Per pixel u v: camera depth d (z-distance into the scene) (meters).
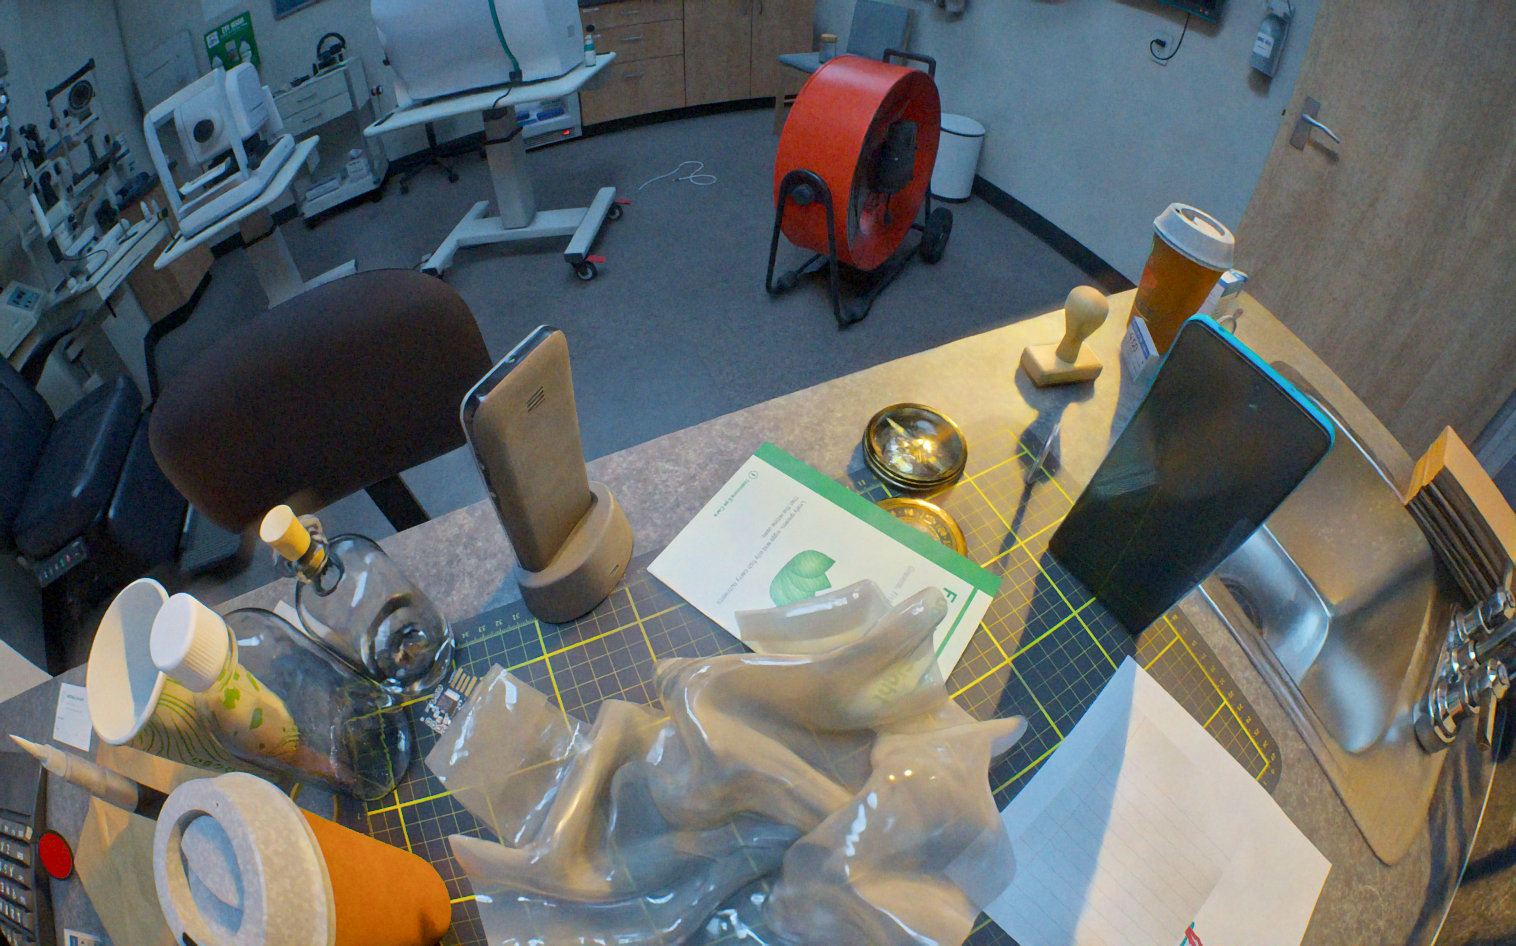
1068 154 1.924
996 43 1.960
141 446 0.762
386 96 2.312
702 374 1.538
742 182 2.396
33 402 0.470
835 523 0.291
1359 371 0.980
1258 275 1.180
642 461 0.325
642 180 2.401
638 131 2.900
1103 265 1.994
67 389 0.681
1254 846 0.175
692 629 0.257
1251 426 0.167
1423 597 0.276
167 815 0.063
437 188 2.463
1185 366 0.184
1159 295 0.395
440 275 1.718
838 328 1.706
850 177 1.309
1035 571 0.286
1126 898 0.169
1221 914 0.155
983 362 0.401
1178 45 1.231
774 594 0.268
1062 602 0.274
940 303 1.834
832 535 0.287
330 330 0.335
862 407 0.363
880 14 2.347
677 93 2.842
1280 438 0.157
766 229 2.098
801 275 1.890
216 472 0.316
